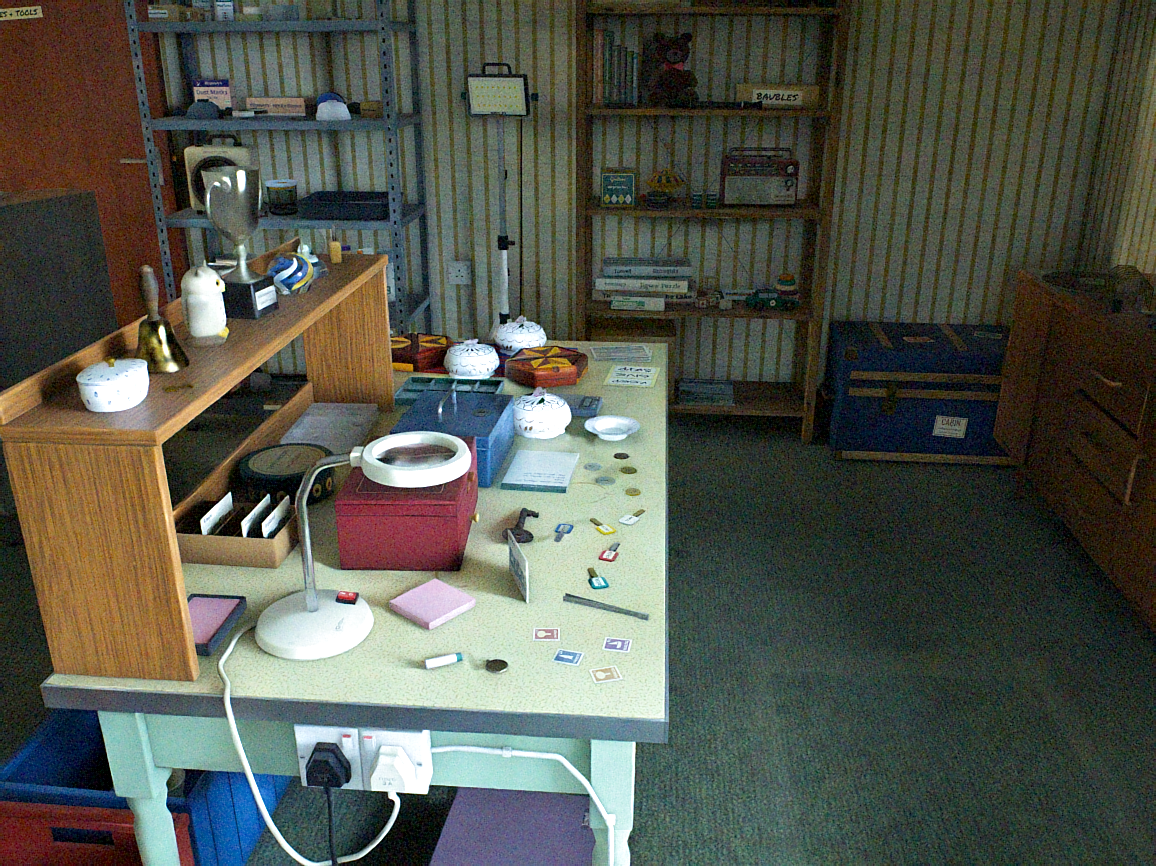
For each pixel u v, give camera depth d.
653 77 3.484
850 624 2.574
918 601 2.680
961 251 3.787
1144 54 3.265
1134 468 2.295
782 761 2.081
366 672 1.109
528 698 1.066
